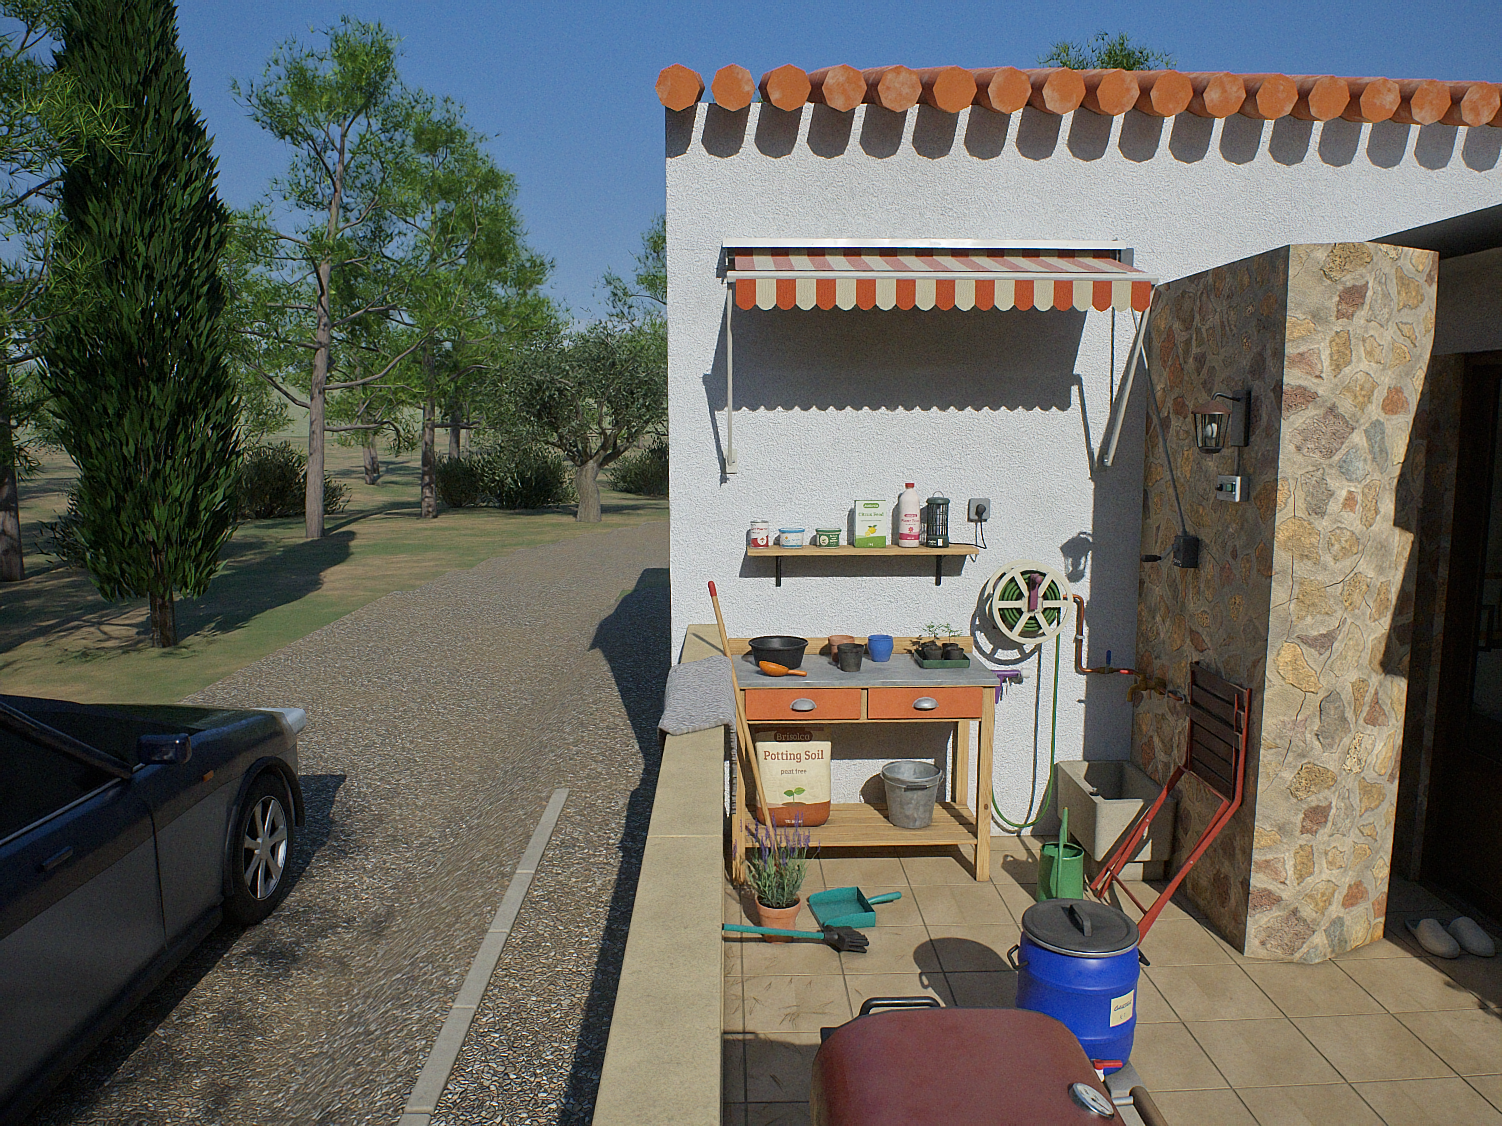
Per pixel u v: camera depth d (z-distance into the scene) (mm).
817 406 4408
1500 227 3625
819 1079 1487
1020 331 4385
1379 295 3249
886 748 4611
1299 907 3500
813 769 4312
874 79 4204
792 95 4032
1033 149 4286
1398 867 4205
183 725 4352
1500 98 4145
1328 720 3400
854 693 4078
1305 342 3283
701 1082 1365
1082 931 2731
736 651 4512
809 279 3805
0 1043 2895
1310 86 4073
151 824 3724
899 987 3413
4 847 3025
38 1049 3071
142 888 3660
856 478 4452
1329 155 4312
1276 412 3360
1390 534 3413
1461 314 3822
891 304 3823
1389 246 3247
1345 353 3251
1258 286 3464
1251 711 3536
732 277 3800
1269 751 3470
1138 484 4480
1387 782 3572
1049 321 4382
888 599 4523
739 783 4131
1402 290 3298
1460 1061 2935
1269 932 3541
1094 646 4569
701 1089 1350
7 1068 2926
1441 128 4305
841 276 3806
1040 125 4274
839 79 4012
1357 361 3245
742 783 4131
